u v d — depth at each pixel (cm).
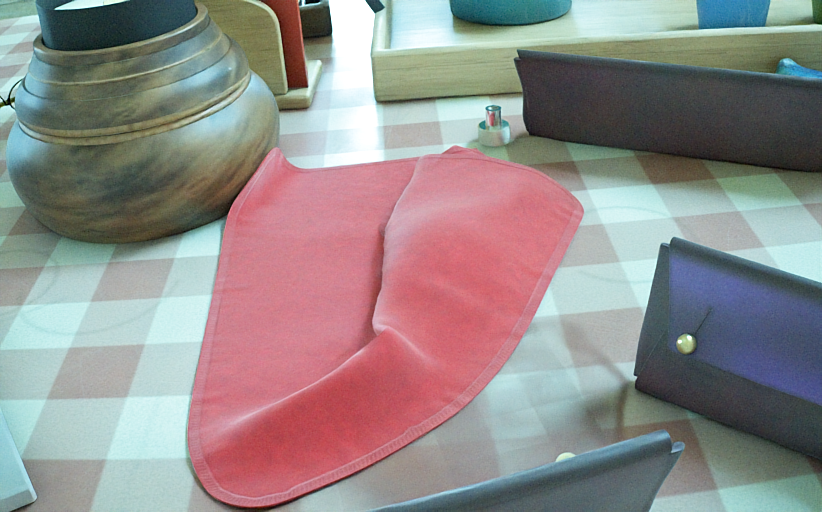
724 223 41.1
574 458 21.4
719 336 28.3
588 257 39.8
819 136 43.2
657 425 29.7
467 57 57.1
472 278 37.5
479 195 42.9
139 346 36.9
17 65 75.3
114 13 42.3
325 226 44.4
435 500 20.7
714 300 28.7
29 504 28.7
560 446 29.4
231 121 45.0
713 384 28.7
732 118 44.9
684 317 29.2
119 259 43.6
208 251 43.5
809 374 26.2
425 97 58.4
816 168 44.3
